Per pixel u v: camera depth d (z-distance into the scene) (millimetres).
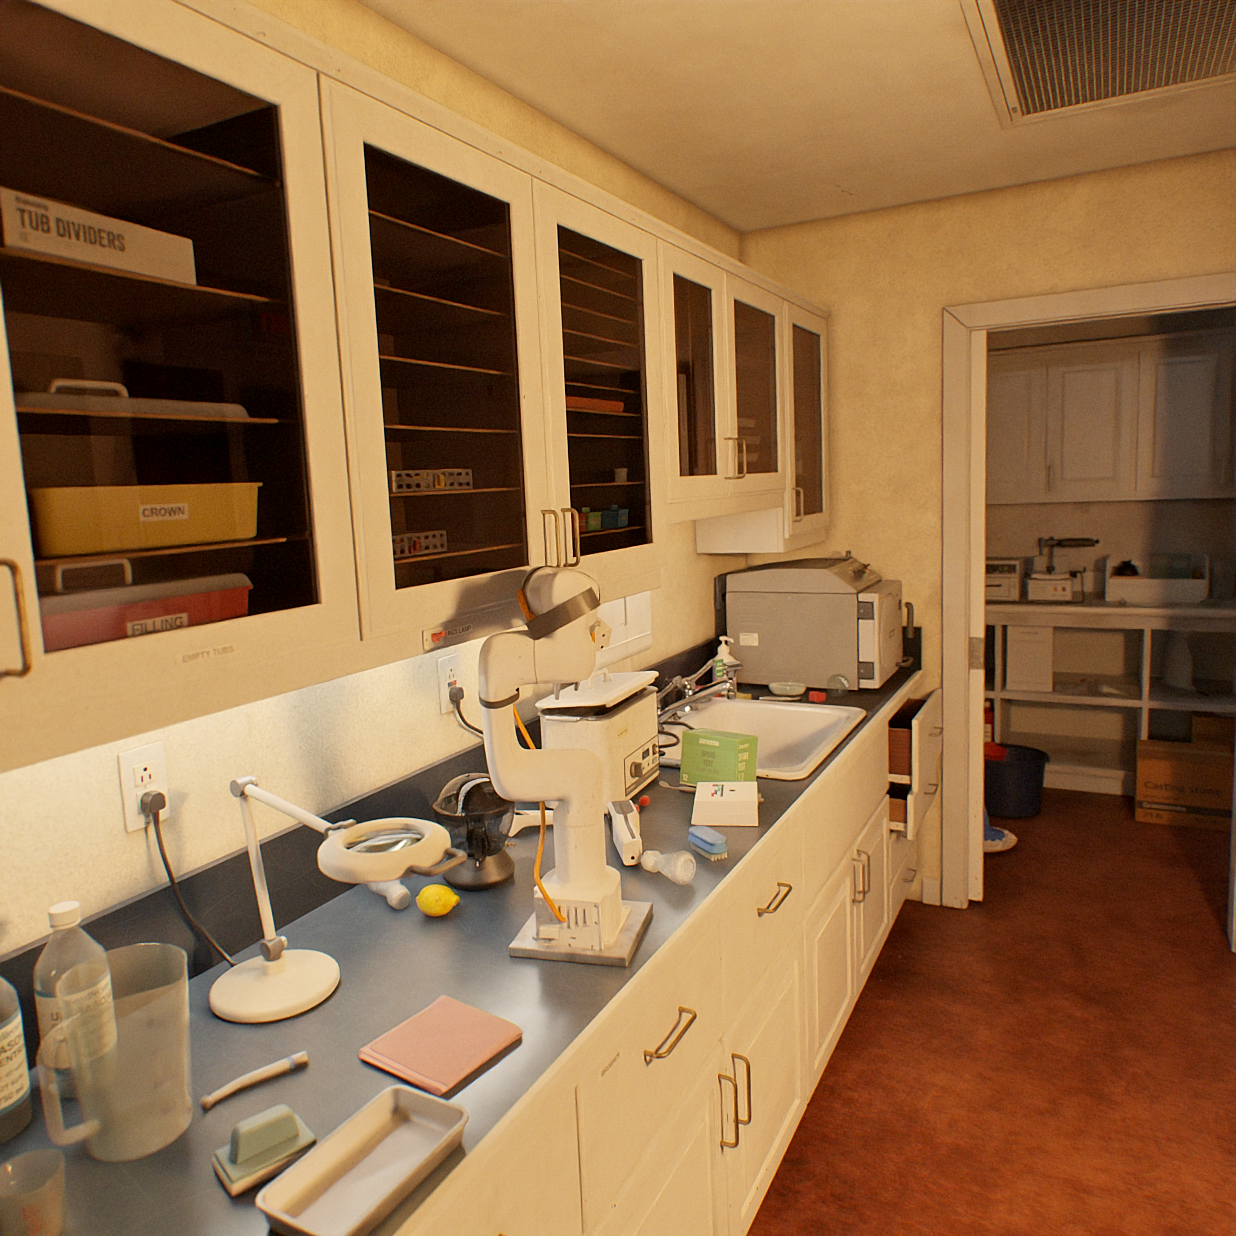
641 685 2169
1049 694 4541
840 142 2554
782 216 3261
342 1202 957
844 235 3296
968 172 2866
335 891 1682
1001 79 2175
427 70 1887
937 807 3408
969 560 3269
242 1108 1114
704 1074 1620
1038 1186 2082
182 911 1403
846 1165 2171
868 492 3374
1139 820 4149
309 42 1174
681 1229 1543
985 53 2032
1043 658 4593
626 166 2658
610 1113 1307
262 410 1291
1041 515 4979
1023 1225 1977
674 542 3007
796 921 2086
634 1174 1388
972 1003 2802
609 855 1819
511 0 1730
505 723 1417
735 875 1704
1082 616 4419
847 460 3394
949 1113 2330
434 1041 1217
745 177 2817
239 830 1517
